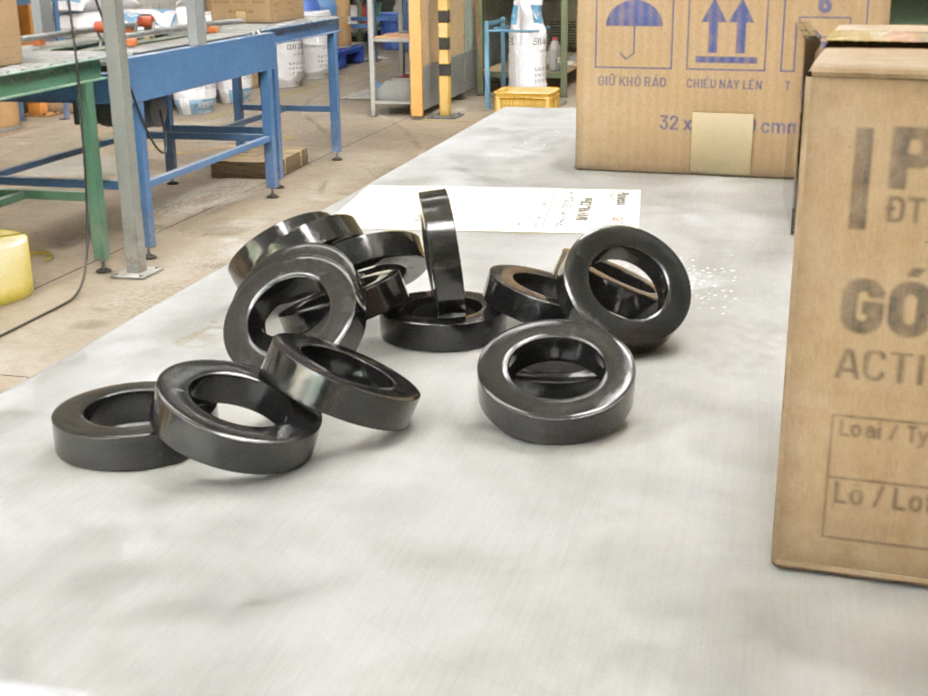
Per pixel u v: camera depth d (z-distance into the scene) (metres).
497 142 1.174
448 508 0.414
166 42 4.573
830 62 0.330
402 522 0.405
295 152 5.960
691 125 0.987
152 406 0.442
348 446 0.466
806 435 0.356
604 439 0.470
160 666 0.325
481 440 0.471
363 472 0.443
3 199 3.965
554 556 0.381
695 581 0.365
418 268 0.629
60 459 0.457
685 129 0.989
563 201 0.897
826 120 0.328
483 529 0.399
